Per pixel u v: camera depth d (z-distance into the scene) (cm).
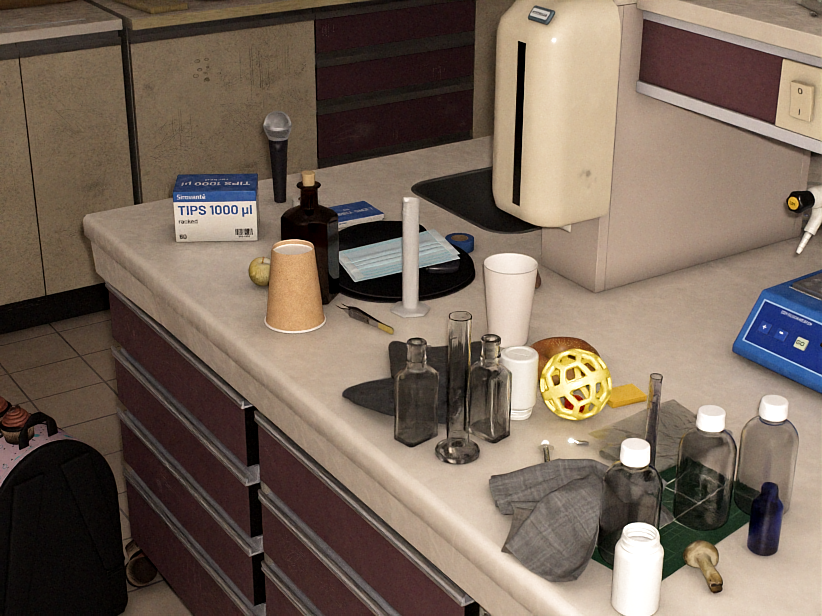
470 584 152.6
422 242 216.2
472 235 229.5
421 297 204.9
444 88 449.7
